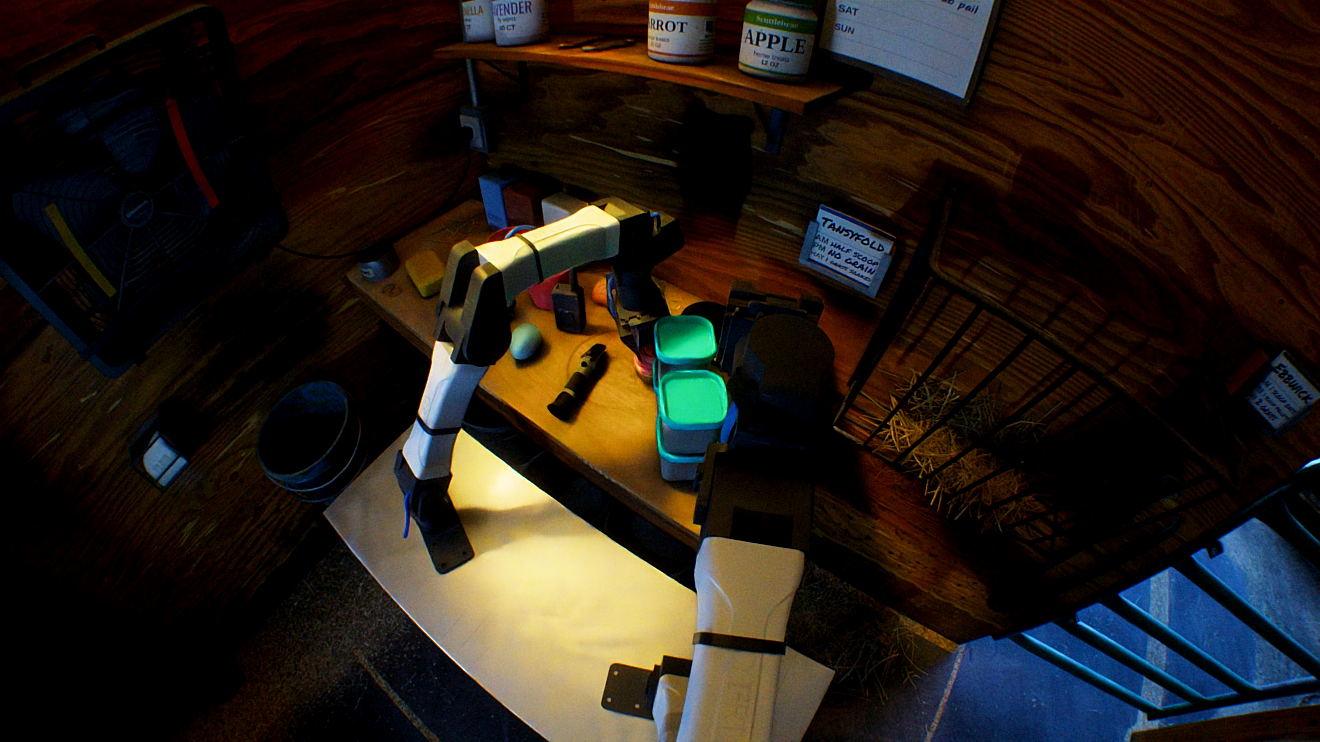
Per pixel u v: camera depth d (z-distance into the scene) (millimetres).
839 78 513
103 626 469
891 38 421
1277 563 1108
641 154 809
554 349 861
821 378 266
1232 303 281
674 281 993
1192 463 425
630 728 507
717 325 848
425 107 947
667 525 691
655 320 708
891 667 1211
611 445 733
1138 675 998
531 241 498
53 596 354
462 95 1016
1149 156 292
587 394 796
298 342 962
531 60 591
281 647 1085
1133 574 649
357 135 834
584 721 509
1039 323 543
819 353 272
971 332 635
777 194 704
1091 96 308
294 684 1015
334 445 877
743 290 372
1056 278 486
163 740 672
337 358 1099
